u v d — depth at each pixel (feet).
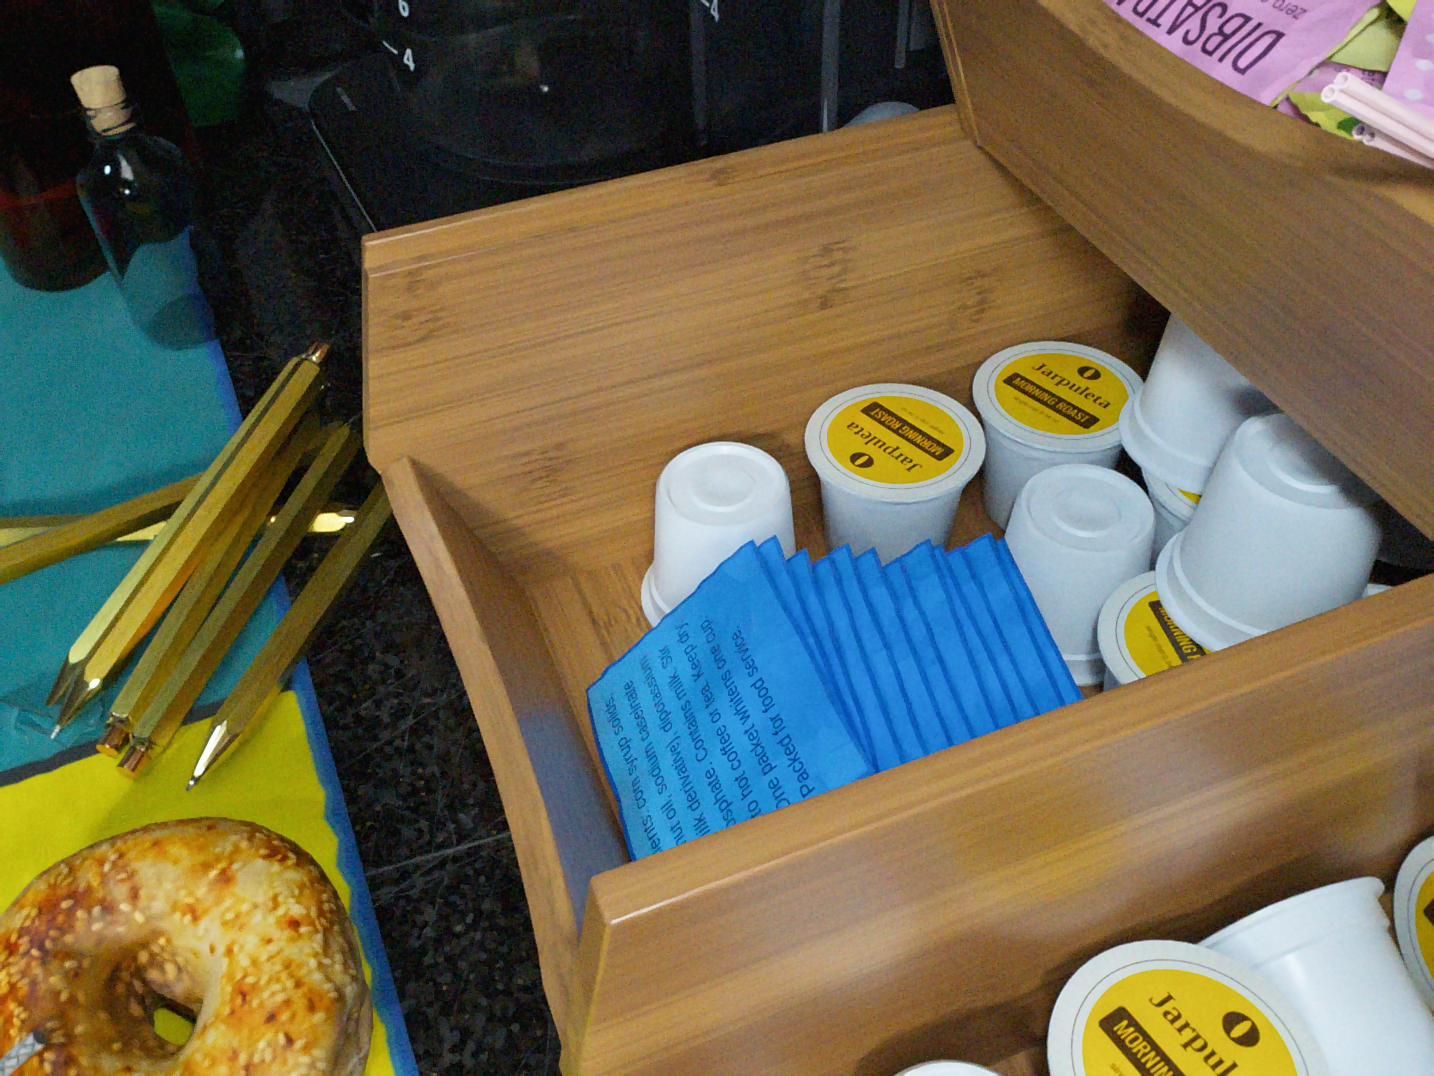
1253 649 0.702
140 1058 0.880
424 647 1.258
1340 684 0.724
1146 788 0.718
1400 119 0.508
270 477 1.337
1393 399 0.708
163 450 1.478
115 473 1.452
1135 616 1.036
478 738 1.178
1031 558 1.120
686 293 1.113
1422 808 0.912
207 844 0.967
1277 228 0.724
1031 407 1.226
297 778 1.149
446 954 1.028
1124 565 1.097
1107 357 1.278
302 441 1.380
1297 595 0.953
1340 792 0.833
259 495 1.322
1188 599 1.016
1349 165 0.649
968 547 1.130
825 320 1.193
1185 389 1.098
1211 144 0.741
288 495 1.421
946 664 1.034
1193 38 0.822
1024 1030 0.905
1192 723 0.686
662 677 1.118
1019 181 1.171
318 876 0.978
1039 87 0.922
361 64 1.916
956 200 1.158
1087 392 1.240
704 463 1.192
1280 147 0.689
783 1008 0.728
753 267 1.122
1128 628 1.027
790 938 0.674
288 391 1.345
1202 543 0.993
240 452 1.306
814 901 0.657
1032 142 0.991
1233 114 0.727
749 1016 0.718
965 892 0.718
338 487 1.428
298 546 1.364
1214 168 0.752
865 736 0.977
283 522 1.298
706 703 1.065
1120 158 0.862
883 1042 0.820
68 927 0.925
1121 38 0.806
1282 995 0.808
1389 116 0.506
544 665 1.160
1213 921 0.904
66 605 1.308
